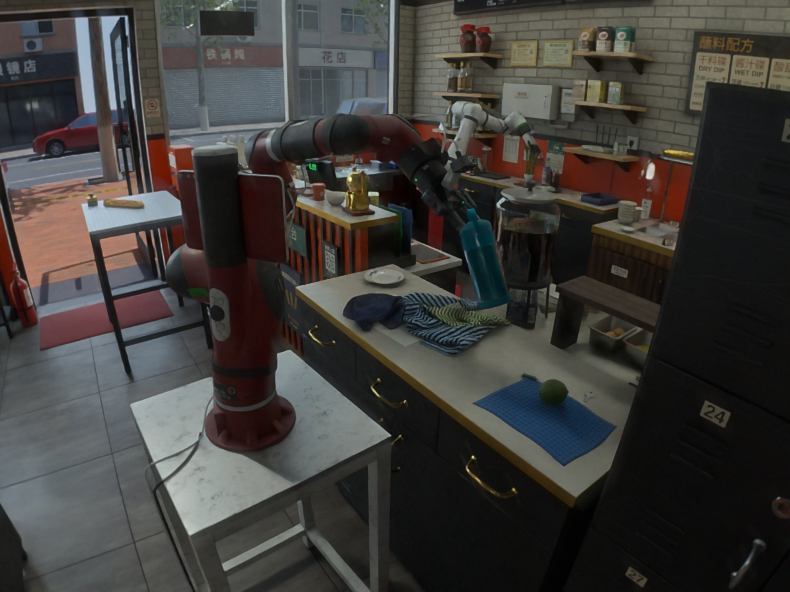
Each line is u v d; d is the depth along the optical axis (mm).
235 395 939
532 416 1042
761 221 492
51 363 2750
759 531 551
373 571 1225
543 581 961
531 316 1528
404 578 1573
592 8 2979
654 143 2911
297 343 2772
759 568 555
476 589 1191
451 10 4055
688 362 612
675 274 603
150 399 1105
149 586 1466
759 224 494
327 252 2106
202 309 2875
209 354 2942
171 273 984
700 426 612
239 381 931
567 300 1325
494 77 3880
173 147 3346
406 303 1465
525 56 3550
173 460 920
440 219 3543
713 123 510
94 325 3229
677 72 2642
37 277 4098
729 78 2368
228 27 3445
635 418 704
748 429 552
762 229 493
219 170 780
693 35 2482
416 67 4648
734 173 505
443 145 1000
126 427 2254
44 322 3242
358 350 1420
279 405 1046
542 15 3323
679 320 612
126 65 3321
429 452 1223
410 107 4833
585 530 987
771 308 502
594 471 879
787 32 2041
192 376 2709
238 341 908
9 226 3122
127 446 2127
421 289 1695
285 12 3753
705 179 538
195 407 1087
